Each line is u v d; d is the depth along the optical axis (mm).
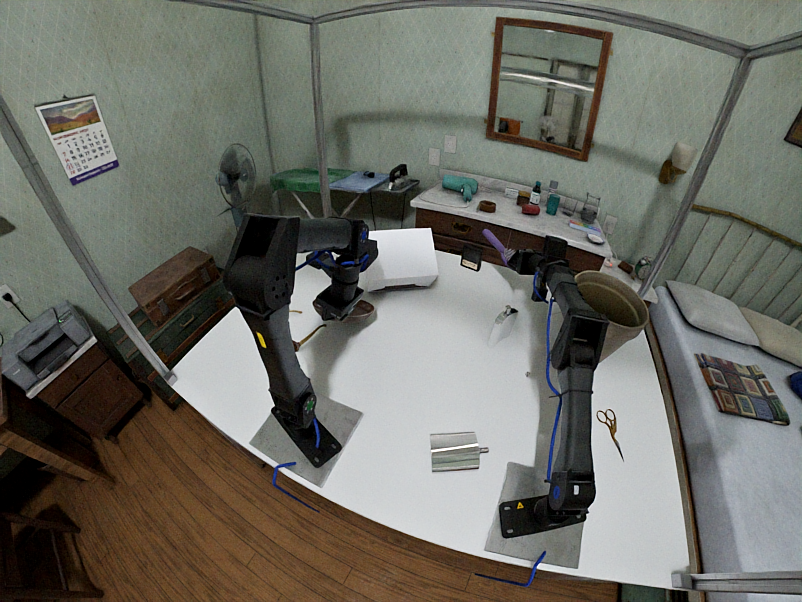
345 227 495
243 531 905
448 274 1047
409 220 2054
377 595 760
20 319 718
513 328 838
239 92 1579
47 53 497
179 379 650
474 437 555
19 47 405
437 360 748
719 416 658
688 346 952
